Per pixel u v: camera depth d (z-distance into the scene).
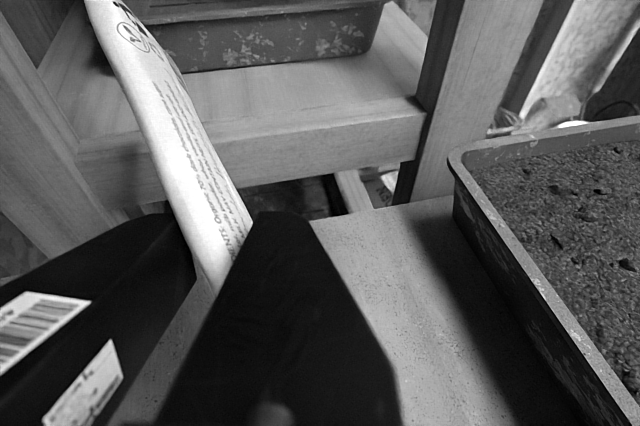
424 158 0.351
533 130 1.692
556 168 0.240
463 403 0.186
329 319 0.067
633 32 1.158
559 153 0.252
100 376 0.074
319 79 0.355
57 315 0.070
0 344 0.064
